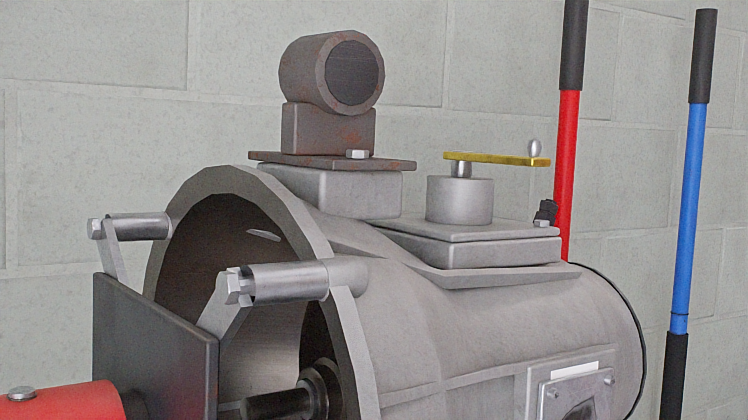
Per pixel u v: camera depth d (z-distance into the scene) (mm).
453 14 1290
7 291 934
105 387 550
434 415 521
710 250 1827
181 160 1043
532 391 620
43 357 967
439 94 1292
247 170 575
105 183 987
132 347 580
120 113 988
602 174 1563
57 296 969
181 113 1035
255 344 792
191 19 1030
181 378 503
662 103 1652
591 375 652
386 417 488
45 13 923
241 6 1067
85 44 954
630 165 1613
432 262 663
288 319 785
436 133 1297
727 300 1897
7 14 899
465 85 1321
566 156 1296
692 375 1845
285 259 746
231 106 1076
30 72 921
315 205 587
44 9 922
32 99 926
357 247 541
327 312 489
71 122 955
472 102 1335
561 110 1296
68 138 955
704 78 1496
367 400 462
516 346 644
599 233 1582
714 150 1789
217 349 473
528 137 1427
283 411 636
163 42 1010
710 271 1837
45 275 959
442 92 1295
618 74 1558
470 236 657
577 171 1517
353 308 481
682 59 1676
